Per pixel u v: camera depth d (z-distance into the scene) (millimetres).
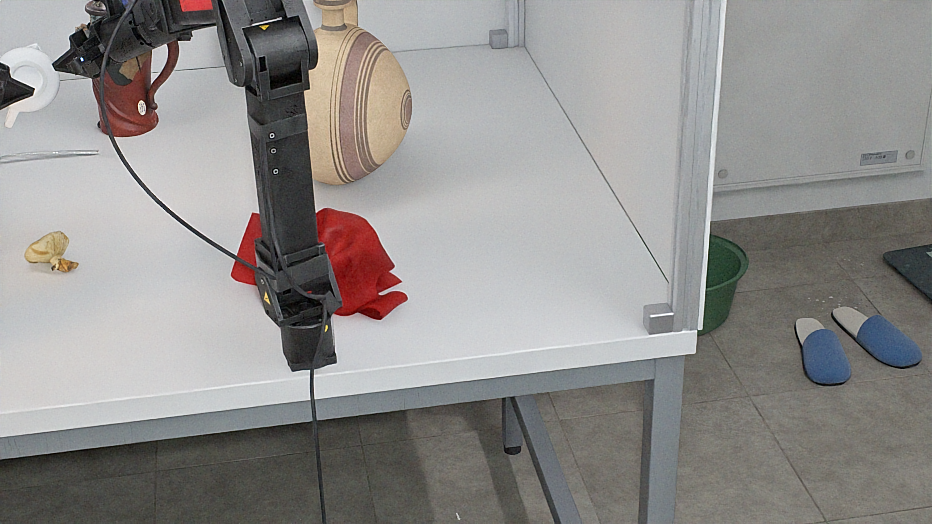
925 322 3306
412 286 1747
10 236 1886
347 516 2733
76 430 1567
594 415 3010
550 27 2250
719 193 3530
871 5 3308
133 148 2127
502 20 2469
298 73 1453
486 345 1624
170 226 1901
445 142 2122
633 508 2735
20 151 2127
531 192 1968
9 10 2304
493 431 2965
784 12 3276
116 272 1794
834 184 3580
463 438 2946
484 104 2248
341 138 1876
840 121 3449
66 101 2296
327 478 2838
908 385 3081
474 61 2414
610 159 1961
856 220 3638
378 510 2747
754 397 3054
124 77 2114
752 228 3591
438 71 2377
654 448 1733
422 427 2983
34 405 1538
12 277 1788
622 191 1915
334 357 1592
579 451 2898
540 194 1962
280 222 1510
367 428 2984
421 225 1888
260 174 1500
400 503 2764
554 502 2418
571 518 2380
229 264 1806
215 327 1672
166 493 2807
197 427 1594
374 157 1927
